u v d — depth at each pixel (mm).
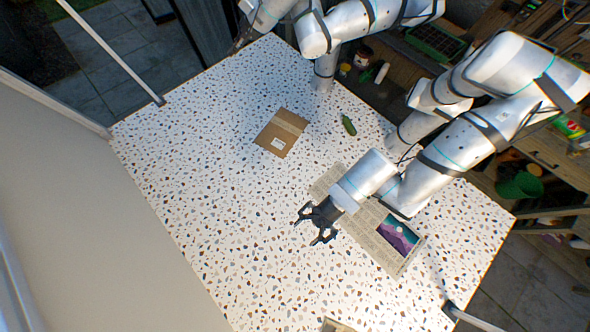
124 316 456
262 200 967
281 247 888
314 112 1175
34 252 400
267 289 825
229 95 1210
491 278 1607
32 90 769
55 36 2583
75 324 369
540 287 1590
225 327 740
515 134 399
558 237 1546
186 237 896
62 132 786
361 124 1149
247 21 610
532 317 1512
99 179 762
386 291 831
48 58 2432
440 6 580
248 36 648
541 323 1499
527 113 379
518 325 1491
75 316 378
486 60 371
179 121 1131
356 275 852
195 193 974
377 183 521
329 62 1032
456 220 950
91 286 444
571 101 346
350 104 1203
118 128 1106
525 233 1566
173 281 686
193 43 1893
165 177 1002
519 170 1707
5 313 277
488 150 418
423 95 695
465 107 703
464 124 431
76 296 404
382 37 1519
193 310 663
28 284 355
